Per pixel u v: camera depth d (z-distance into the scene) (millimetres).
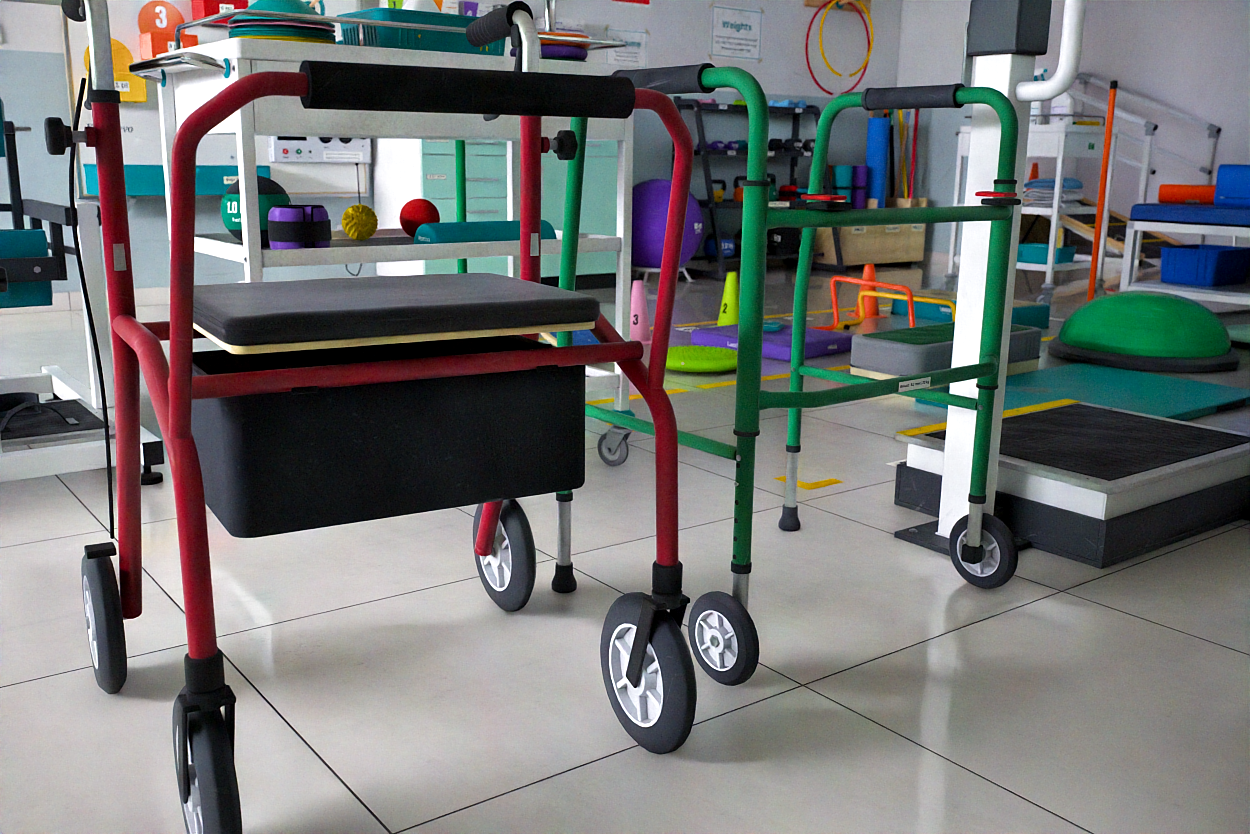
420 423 1190
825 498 2377
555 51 2345
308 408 1126
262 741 1369
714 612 1512
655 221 6175
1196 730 1424
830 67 7291
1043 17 1882
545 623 1724
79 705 1452
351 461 1160
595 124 2365
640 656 1309
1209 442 2258
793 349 2095
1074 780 1305
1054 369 3722
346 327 1096
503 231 2400
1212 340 3892
